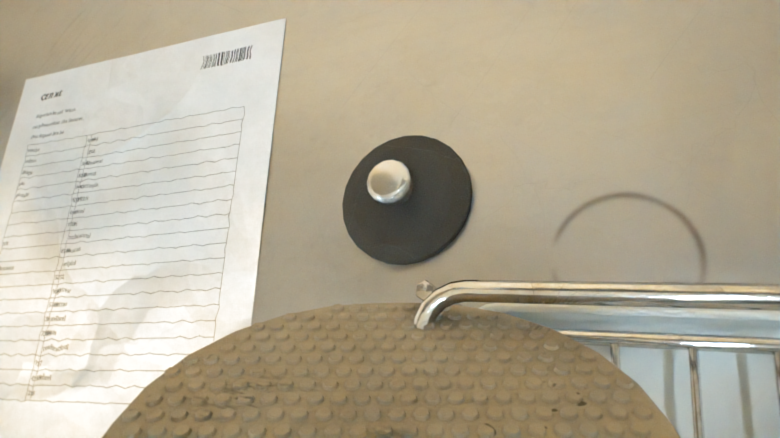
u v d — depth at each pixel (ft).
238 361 0.366
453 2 0.924
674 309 0.600
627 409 0.314
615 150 0.750
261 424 0.308
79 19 1.288
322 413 0.312
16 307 1.057
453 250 0.786
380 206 0.819
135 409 0.318
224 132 1.011
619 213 0.722
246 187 0.951
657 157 0.728
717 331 0.628
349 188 0.857
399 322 0.410
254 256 0.901
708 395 0.617
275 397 0.327
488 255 0.766
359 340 0.387
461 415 0.312
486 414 0.312
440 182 0.799
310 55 0.999
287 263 0.877
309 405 0.323
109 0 1.269
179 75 1.102
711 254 0.669
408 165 0.825
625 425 0.302
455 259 0.781
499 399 0.321
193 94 1.071
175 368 0.356
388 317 0.417
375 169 0.773
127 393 0.902
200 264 0.934
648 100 0.756
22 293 1.063
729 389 0.612
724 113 0.716
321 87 0.966
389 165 0.766
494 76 0.852
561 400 0.323
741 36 0.739
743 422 0.598
